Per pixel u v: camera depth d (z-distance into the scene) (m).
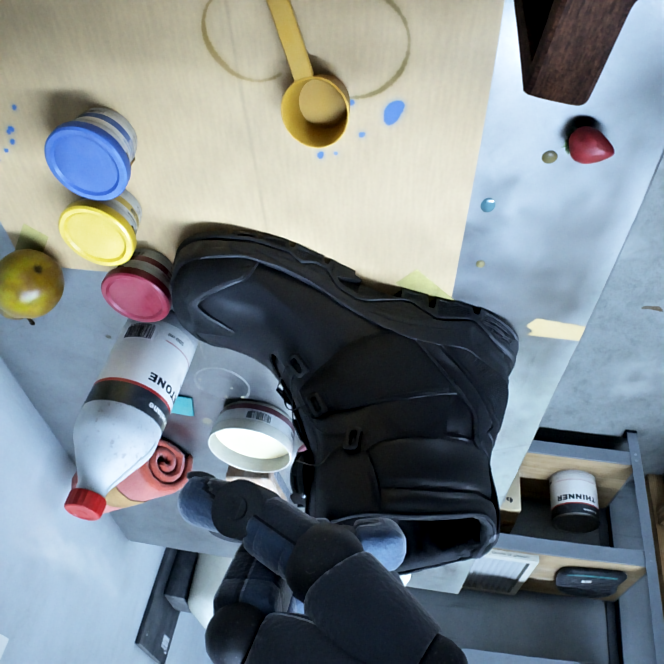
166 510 0.979
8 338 0.664
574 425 2.132
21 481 0.769
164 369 0.540
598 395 1.981
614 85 0.348
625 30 0.322
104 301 0.585
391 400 0.434
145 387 0.520
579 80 0.187
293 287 0.465
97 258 0.477
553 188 0.409
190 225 0.489
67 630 0.922
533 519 2.272
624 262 1.548
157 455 0.760
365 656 0.141
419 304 0.494
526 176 0.406
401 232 0.459
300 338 0.454
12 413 0.736
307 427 0.440
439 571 0.989
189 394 0.692
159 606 1.304
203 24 0.360
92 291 0.576
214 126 0.415
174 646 1.470
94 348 0.651
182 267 0.469
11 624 0.766
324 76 0.360
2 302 0.511
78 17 0.366
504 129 0.383
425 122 0.387
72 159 0.405
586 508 2.003
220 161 0.436
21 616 0.789
